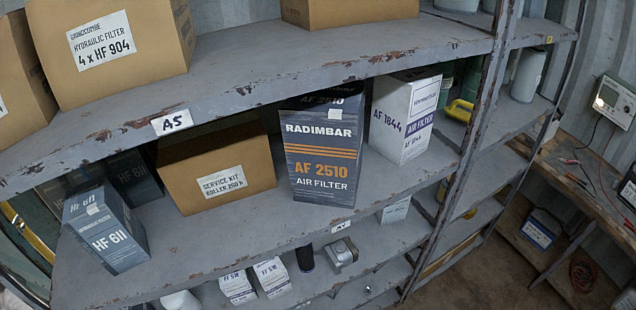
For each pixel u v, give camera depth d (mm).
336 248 867
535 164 1238
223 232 595
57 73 303
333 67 380
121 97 353
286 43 476
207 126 641
